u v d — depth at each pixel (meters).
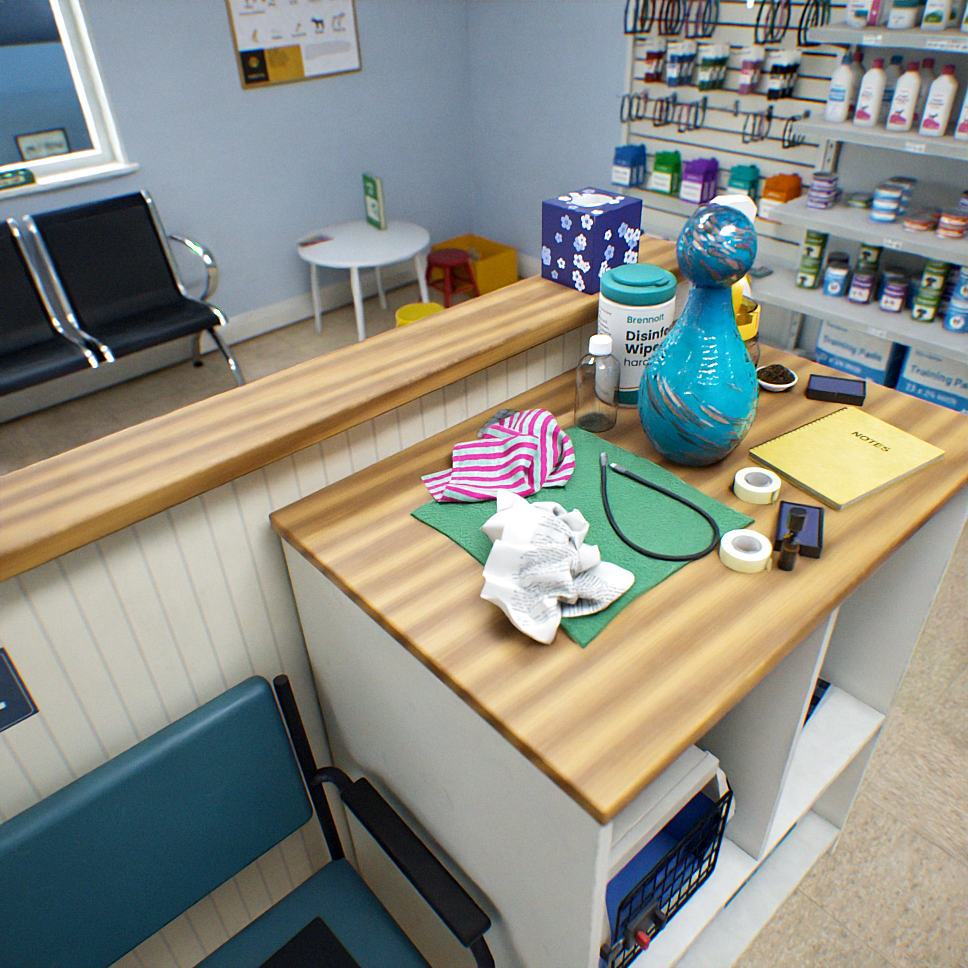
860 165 2.909
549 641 0.819
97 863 0.993
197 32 3.292
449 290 4.102
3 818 0.965
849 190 2.975
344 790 1.130
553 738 0.726
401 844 1.060
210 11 3.292
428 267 4.159
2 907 0.927
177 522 0.955
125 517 0.857
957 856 1.719
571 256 1.253
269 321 4.057
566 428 1.163
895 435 1.095
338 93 3.810
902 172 2.812
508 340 1.144
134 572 0.944
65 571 0.885
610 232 1.224
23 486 0.877
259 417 0.982
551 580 0.826
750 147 3.185
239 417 0.984
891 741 1.960
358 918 1.205
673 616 0.846
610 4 3.447
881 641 1.398
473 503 1.019
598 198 1.277
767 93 2.908
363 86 3.881
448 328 1.176
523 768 0.773
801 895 1.663
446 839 1.045
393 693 0.968
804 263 2.958
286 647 1.167
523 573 0.860
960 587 2.388
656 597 0.871
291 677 1.200
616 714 0.745
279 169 3.772
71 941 1.003
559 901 0.842
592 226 1.196
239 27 3.377
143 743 1.013
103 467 0.902
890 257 2.962
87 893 0.997
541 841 0.813
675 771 1.065
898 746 1.948
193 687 1.080
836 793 1.637
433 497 1.036
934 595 1.286
